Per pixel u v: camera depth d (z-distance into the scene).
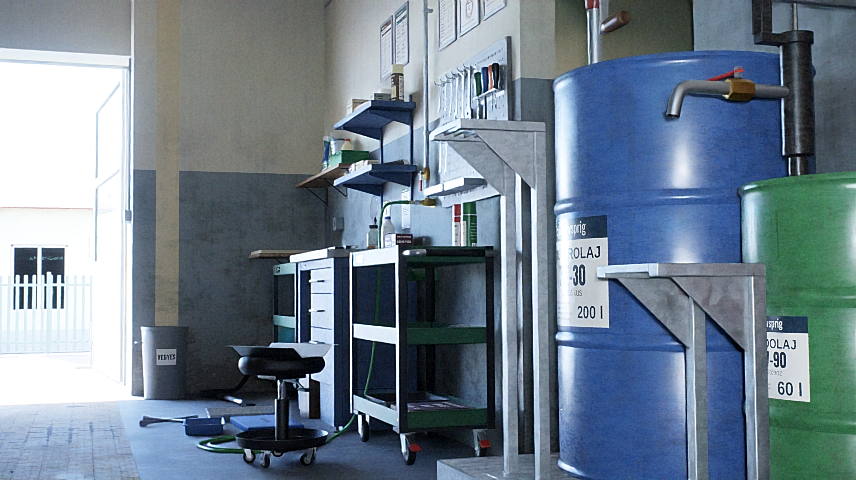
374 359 5.067
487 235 4.329
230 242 7.053
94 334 9.148
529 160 2.142
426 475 3.781
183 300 6.934
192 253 6.969
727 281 1.578
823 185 1.617
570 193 2.252
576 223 2.225
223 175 7.062
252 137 7.138
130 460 4.175
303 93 7.268
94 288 9.199
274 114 7.195
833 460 1.592
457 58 4.699
